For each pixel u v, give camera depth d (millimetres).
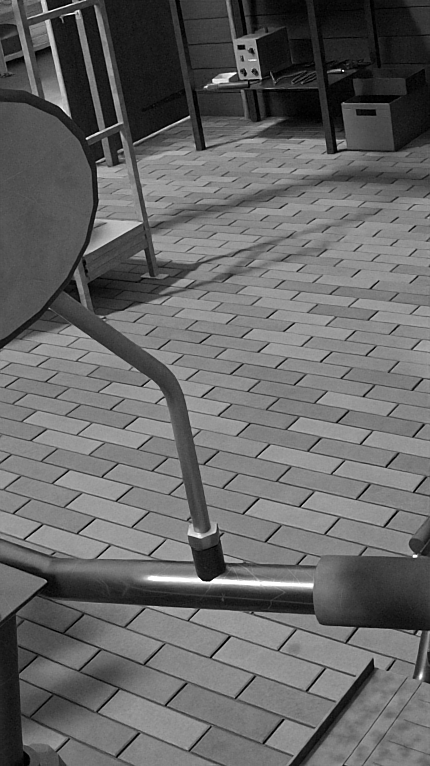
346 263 3593
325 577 456
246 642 2004
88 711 1908
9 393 3147
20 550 564
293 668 1919
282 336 3170
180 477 2573
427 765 1248
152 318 3458
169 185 4775
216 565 479
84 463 2707
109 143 5192
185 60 5012
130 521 2439
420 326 3074
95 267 3510
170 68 5691
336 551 2207
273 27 5156
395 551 2173
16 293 354
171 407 445
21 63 8870
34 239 357
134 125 5524
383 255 3603
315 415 2720
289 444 2620
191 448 454
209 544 473
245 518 2371
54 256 365
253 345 3149
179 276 3751
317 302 3348
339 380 2864
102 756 1803
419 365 2861
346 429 2634
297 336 3151
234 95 5687
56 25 4960
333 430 2639
